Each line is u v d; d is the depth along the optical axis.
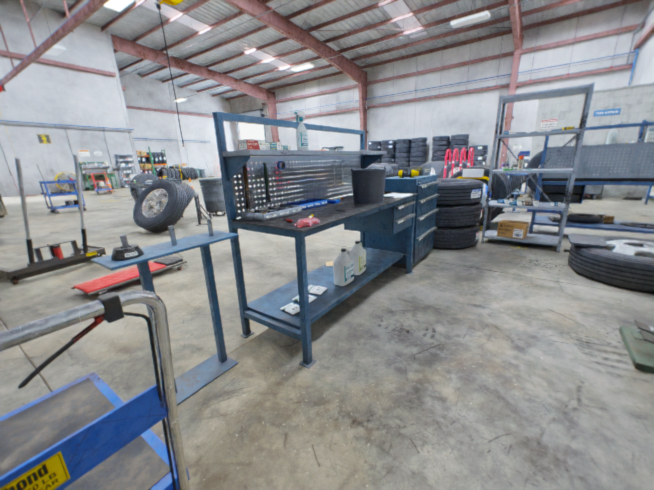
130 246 1.335
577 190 4.057
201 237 1.626
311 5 13.138
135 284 3.098
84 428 0.595
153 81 23.212
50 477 0.561
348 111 21.879
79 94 15.198
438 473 1.157
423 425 1.361
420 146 18.498
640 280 2.536
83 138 15.546
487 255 3.624
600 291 2.607
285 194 2.269
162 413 0.723
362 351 1.892
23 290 3.050
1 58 13.015
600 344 1.897
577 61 14.341
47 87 14.243
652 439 1.277
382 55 18.303
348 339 2.023
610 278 2.682
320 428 1.362
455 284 2.835
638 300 2.435
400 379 1.644
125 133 17.023
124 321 2.366
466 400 1.492
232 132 29.547
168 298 2.744
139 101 22.614
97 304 0.527
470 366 1.730
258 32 15.659
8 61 13.181
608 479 1.127
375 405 1.478
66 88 14.779
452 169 10.602
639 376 1.626
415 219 3.089
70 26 5.890
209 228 1.630
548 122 8.021
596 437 1.288
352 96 21.401
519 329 2.079
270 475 1.169
